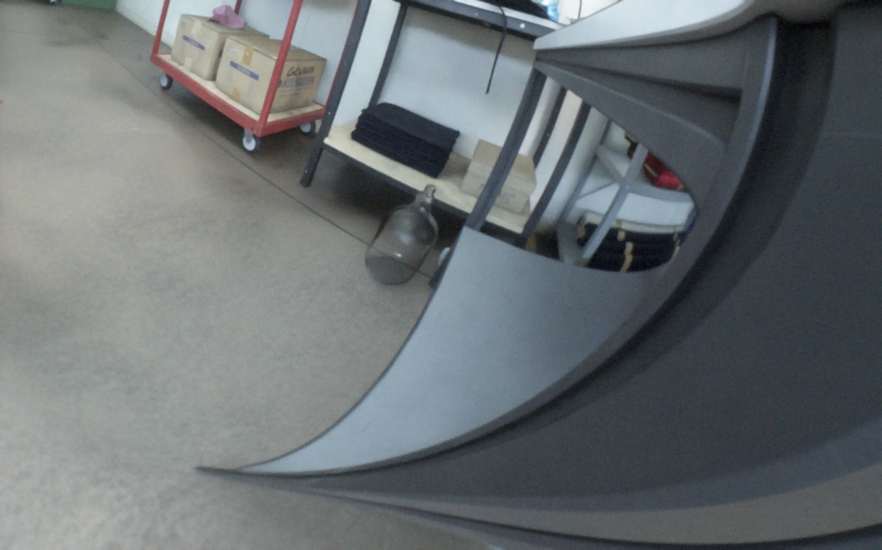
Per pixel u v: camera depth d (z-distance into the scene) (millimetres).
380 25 1619
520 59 1206
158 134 1262
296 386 371
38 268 475
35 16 2149
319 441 130
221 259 719
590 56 210
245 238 825
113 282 536
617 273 338
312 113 1544
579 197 908
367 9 1153
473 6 932
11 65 1323
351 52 1156
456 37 1390
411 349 319
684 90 58
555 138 1055
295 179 1220
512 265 529
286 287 669
